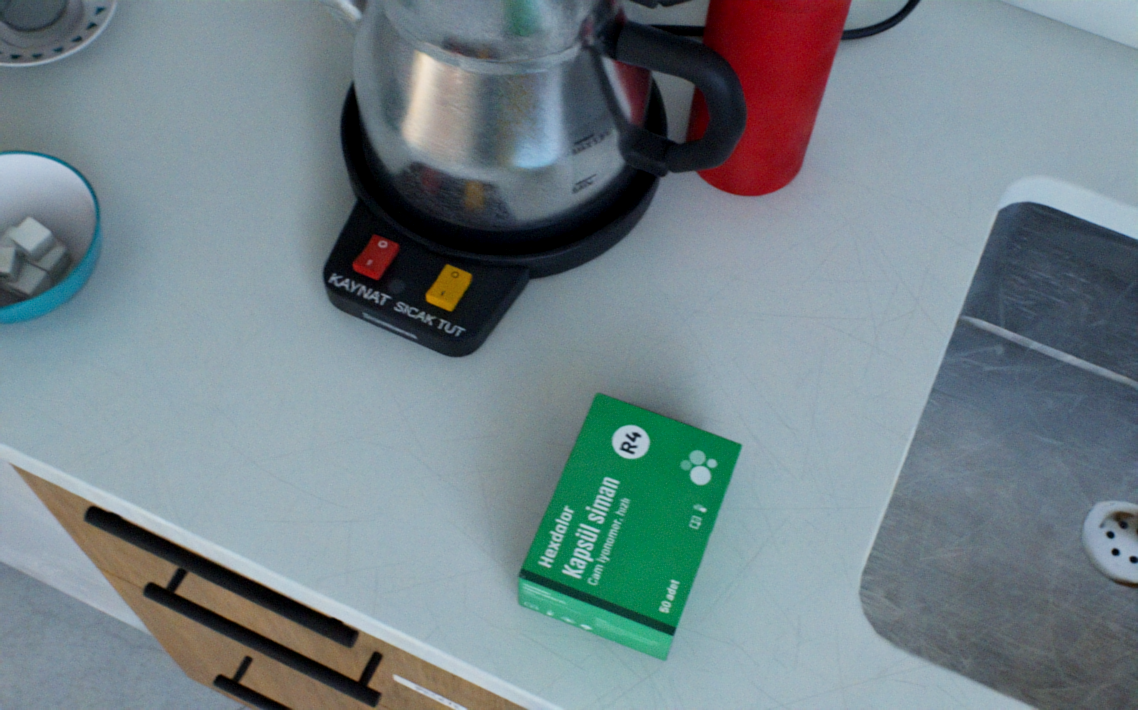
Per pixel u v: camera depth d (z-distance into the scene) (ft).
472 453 2.487
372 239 2.579
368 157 2.626
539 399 2.545
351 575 2.367
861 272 2.709
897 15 2.973
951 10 3.055
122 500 2.421
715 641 2.334
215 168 2.772
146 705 5.162
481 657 2.305
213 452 2.469
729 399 2.560
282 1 2.994
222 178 2.760
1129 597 3.024
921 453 3.176
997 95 2.941
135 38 2.928
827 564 2.409
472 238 2.587
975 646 2.956
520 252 2.592
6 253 2.529
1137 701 2.911
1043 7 3.031
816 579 2.395
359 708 3.857
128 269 2.648
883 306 2.672
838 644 2.340
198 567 2.703
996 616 2.991
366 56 2.430
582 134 2.402
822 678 2.310
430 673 3.074
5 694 5.162
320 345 2.583
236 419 2.502
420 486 2.452
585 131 2.402
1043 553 3.067
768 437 2.525
